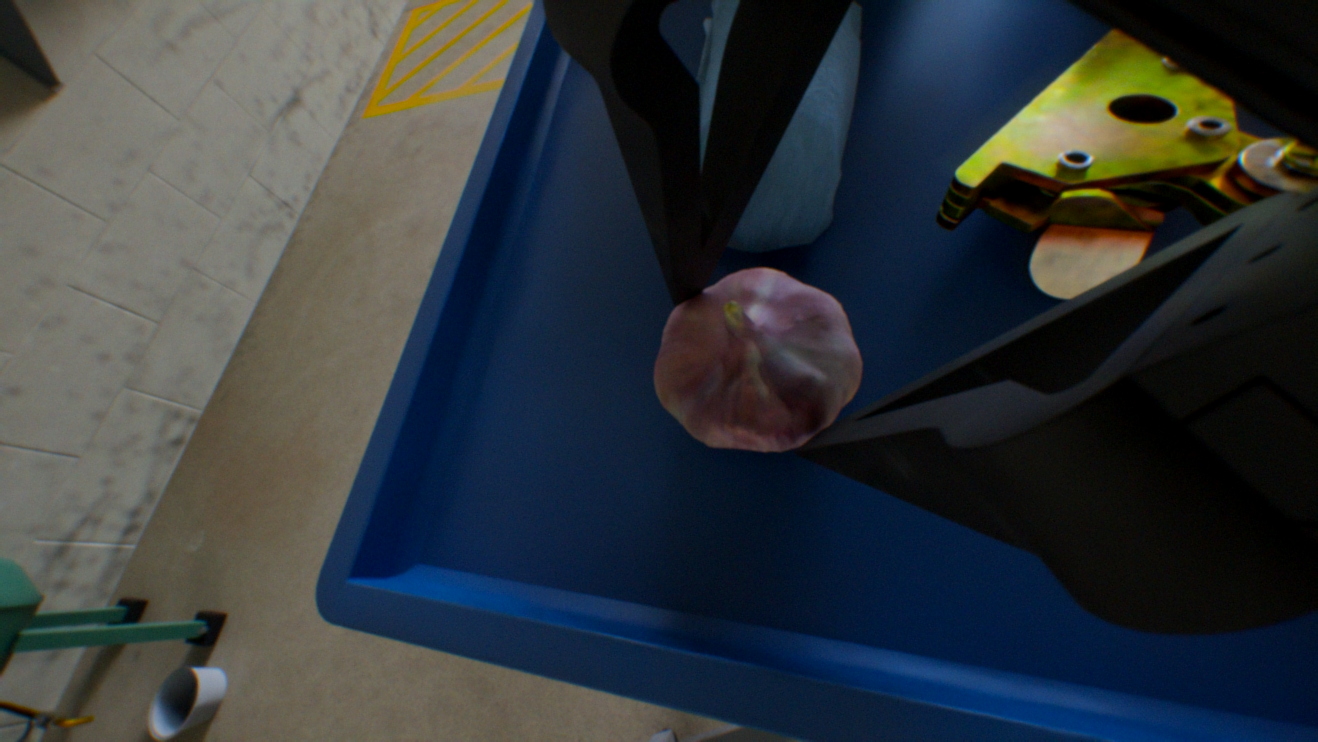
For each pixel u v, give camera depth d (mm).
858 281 154
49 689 1102
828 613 118
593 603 133
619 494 145
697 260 113
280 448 1271
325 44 1852
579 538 143
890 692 93
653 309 171
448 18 2100
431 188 1590
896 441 66
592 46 62
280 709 964
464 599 131
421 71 1958
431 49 2017
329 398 1301
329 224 1662
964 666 107
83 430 1166
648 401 156
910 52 191
